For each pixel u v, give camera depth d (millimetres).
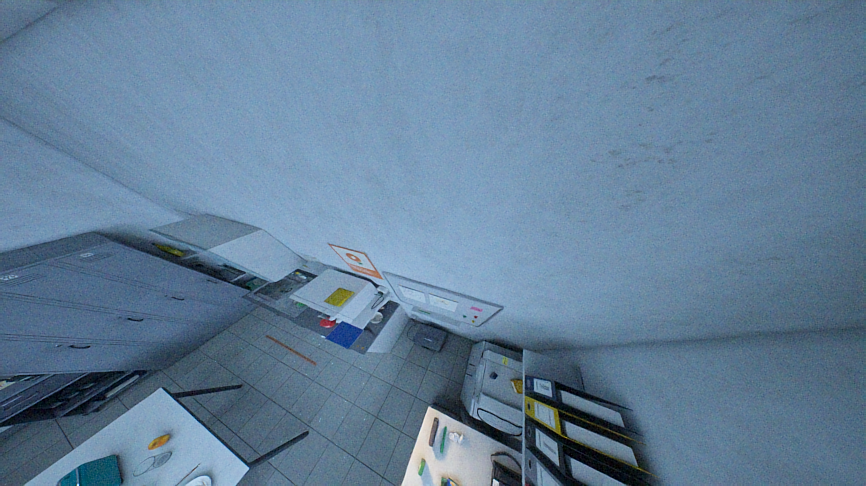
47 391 1346
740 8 140
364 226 658
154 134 627
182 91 414
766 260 285
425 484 933
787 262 277
